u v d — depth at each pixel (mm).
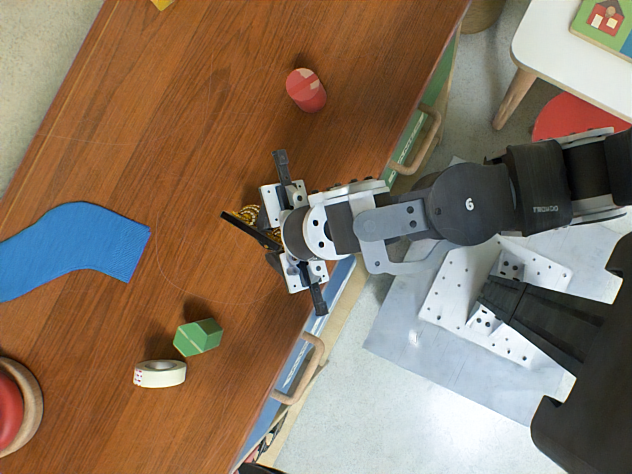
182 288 566
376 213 321
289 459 1361
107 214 563
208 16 569
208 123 568
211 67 569
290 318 566
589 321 358
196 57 569
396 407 1362
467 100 1371
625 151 351
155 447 564
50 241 562
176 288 566
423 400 1362
